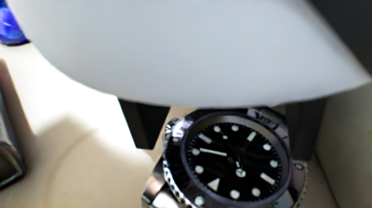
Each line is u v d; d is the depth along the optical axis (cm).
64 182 10.8
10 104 13.6
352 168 9.7
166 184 6.7
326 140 11.4
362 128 9.0
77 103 14.1
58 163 11.4
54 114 13.4
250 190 6.6
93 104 14.2
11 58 16.4
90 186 10.8
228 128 8.1
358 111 9.2
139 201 10.6
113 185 11.0
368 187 8.8
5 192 10.2
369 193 8.7
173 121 8.0
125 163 11.8
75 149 12.0
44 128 12.7
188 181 6.2
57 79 15.3
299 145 5.2
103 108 14.0
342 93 10.1
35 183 10.7
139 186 11.1
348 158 9.9
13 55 16.6
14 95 14.1
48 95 14.3
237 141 8.2
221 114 8.1
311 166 12.5
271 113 9.5
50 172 11.1
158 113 6.7
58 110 13.6
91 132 12.8
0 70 15.5
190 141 7.4
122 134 12.9
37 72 15.6
